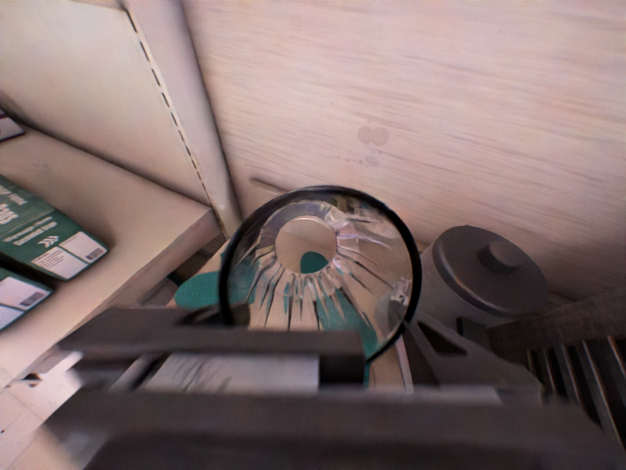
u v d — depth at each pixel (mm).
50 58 331
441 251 192
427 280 206
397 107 217
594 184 190
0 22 322
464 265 181
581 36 139
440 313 204
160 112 307
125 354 53
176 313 63
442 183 253
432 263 200
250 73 261
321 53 213
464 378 64
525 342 221
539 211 227
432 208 283
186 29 251
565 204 212
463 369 66
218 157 382
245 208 506
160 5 220
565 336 187
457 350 76
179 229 397
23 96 484
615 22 130
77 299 301
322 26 197
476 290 167
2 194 281
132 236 379
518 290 168
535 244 255
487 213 254
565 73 153
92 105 377
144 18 212
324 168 315
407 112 216
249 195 419
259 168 380
